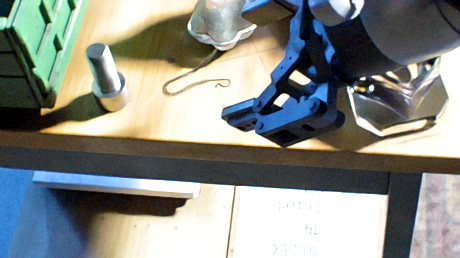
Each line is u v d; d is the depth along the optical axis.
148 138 0.707
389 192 0.780
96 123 0.721
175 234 1.288
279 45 0.748
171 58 0.753
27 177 1.618
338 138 0.686
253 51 0.747
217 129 0.704
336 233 1.254
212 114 0.713
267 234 1.266
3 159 0.845
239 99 0.719
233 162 0.784
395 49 0.500
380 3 0.487
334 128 0.540
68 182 1.297
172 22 0.777
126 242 1.288
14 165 0.851
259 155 0.702
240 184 0.815
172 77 0.740
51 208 1.337
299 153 0.691
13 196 1.596
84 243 1.295
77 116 0.727
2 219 1.569
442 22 0.470
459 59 0.719
